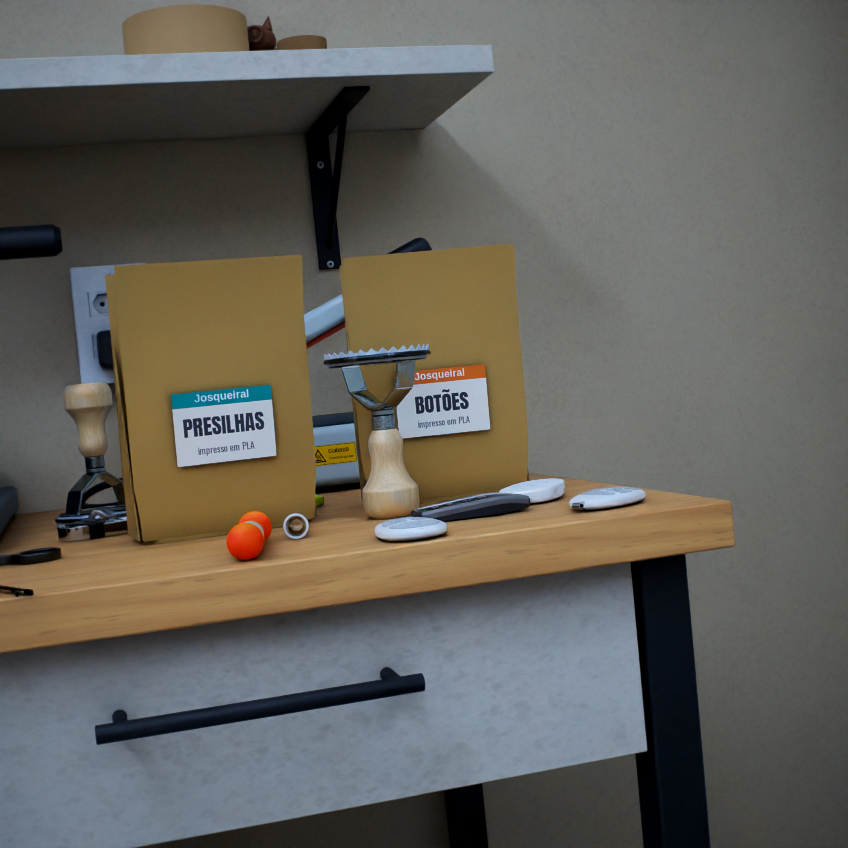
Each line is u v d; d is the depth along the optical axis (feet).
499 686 2.547
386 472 2.863
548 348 4.561
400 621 2.490
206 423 2.799
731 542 2.575
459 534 2.461
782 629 4.835
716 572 4.755
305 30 4.307
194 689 2.382
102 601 2.239
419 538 2.418
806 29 4.835
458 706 2.524
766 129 4.792
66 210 4.102
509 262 3.078
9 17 4.045
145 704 2.358
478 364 3.101
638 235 4.652
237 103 3.743
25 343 4.072
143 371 2.757
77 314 4.008
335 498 3.515
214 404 2.802
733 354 4.764
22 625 2.202
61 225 4.098
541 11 4.539
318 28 4.320
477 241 4.483
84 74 3.355
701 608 4.740
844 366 4.896
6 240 3.447
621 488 2.684
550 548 2.468
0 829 2.289
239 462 2.846
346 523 2.854
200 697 2.385
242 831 4.281
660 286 4.678
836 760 4.908
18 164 4.059
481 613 2.535
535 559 2.460
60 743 2.316
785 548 4.834
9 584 2.370
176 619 2.275
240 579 2.305
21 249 3.465
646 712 2.666
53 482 4.101
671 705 2.652
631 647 2.625
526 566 2.455
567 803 4.602
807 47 4.837
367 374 3.076
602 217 4.612
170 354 2.773
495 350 3.105
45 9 4.075
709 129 4.726
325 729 2.451
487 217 4.492
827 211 4.868
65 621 2.222
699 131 4.715
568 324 4.581
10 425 4.062
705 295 4.729
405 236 4.412
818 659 4.880
